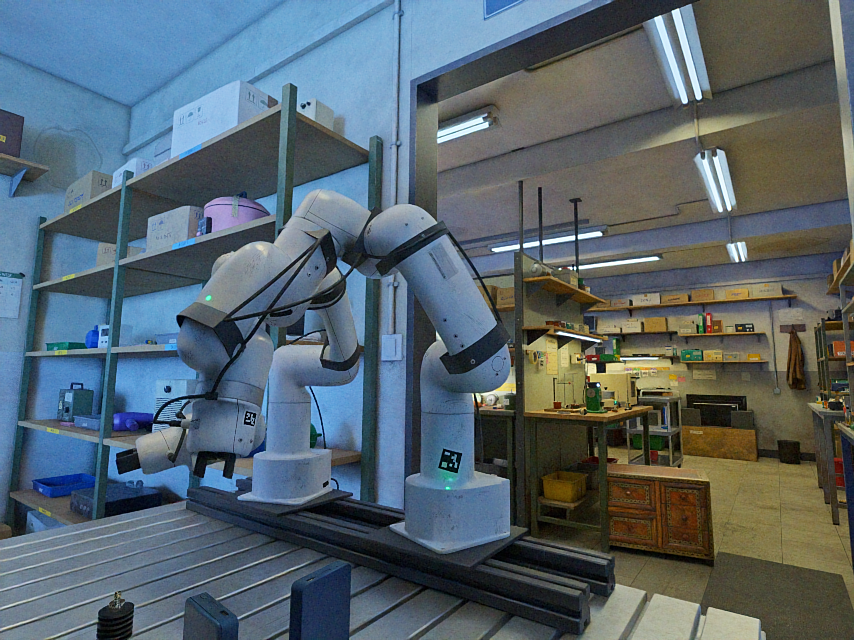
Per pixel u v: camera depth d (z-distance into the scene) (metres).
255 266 0.552
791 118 2.709
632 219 5.223
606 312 8.167
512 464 3.392
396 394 1.582
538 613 0.538
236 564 0.693
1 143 2.387
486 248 6.485
